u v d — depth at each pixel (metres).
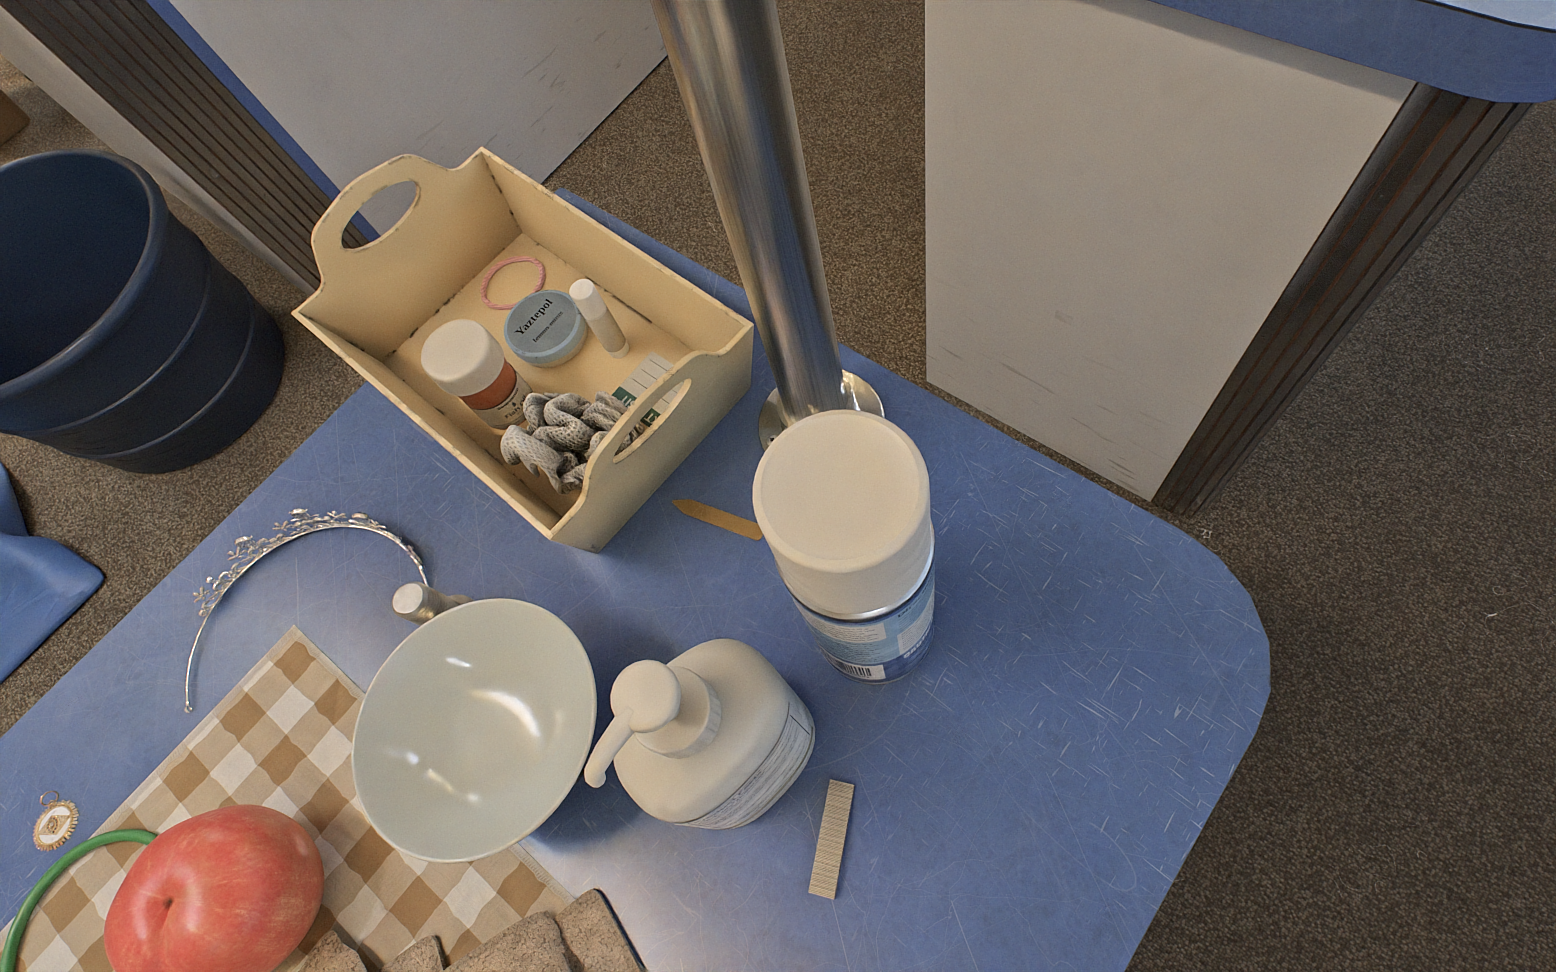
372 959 0.432
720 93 0.272
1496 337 1.433
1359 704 1.238
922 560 0.314
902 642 0.378
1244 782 1.218
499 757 0.427
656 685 0.282
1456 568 1.294
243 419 1.735
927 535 0.305
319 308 0.540
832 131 1.863
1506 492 1.328
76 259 1.760
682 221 1.824
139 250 1.790
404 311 0.581
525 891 0.434
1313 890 1.155
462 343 0.492
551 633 0.422
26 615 1.616
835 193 1.789
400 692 0.424
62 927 0.464
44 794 0.490
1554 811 1.152
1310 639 1.283
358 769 0.401
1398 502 1.346
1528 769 1.175
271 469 1.717
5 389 1.369
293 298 1.904
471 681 0.439
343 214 0.524
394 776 0.409
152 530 1.699
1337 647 1.273
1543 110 1.598
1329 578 1.315
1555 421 1.362
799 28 2.012
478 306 0.595
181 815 0.479
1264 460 1.406
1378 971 1.110
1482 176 1.562
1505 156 1.571
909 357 1.594
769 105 0.283
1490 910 1.118
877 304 1.656
